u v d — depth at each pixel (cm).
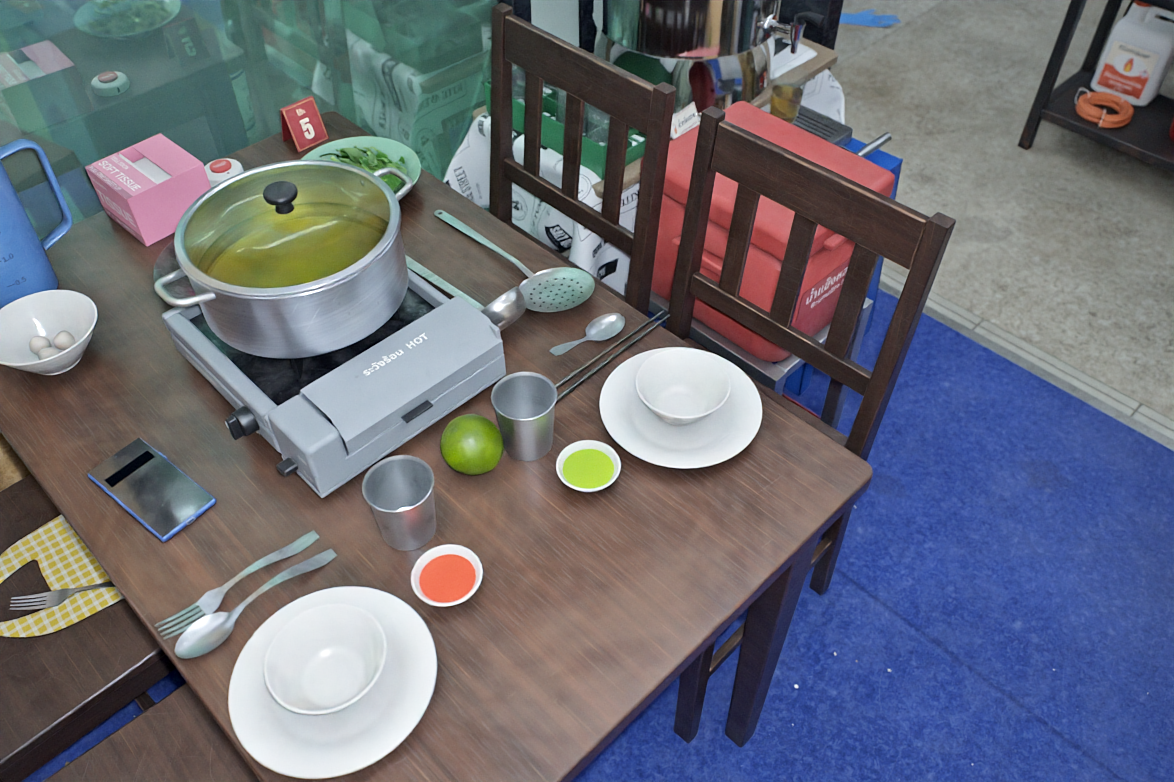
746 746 167.5
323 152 154.9
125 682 129.7
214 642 98.6
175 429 118.7
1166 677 176.1
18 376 125.0
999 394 224.3
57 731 125.1
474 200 218.7
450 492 112.1
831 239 160.9
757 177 143.3
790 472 114.0
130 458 114.4
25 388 123.5
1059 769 164.6
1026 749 167.0
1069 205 274.6
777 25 193.0
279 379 116.5
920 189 280.0
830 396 209.4
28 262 129.7
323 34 282.2
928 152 293.0
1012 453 212.2
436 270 139.4
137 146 146.3
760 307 169.8
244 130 273.4
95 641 132.1
